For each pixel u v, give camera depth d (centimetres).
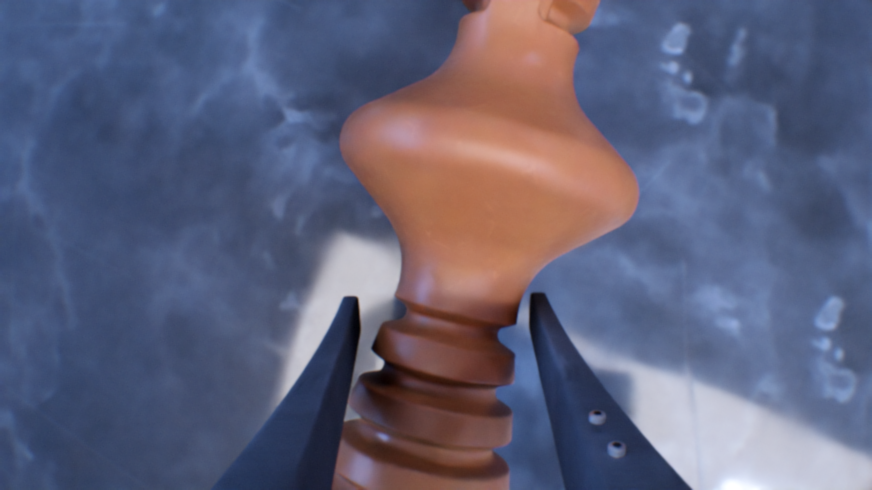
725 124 18.3
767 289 18.0
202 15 20.4
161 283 20.0
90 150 20.6
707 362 18.1
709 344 18.1
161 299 20.0
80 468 20.1
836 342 17.7
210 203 20.0
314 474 10.0
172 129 20.3
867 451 17.4
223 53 20.2
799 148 18.1
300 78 19.8
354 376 19.2
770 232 18.0
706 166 18.3
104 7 20.8
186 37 20.4
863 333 17.6
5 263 20.8
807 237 17.9
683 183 18.4
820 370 17.7
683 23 18.6
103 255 20.3
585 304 18.5
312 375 12.1
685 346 18.2
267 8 20.1
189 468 19.6
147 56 20.5
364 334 19.2
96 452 20.0
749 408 17.9
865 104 17.9
